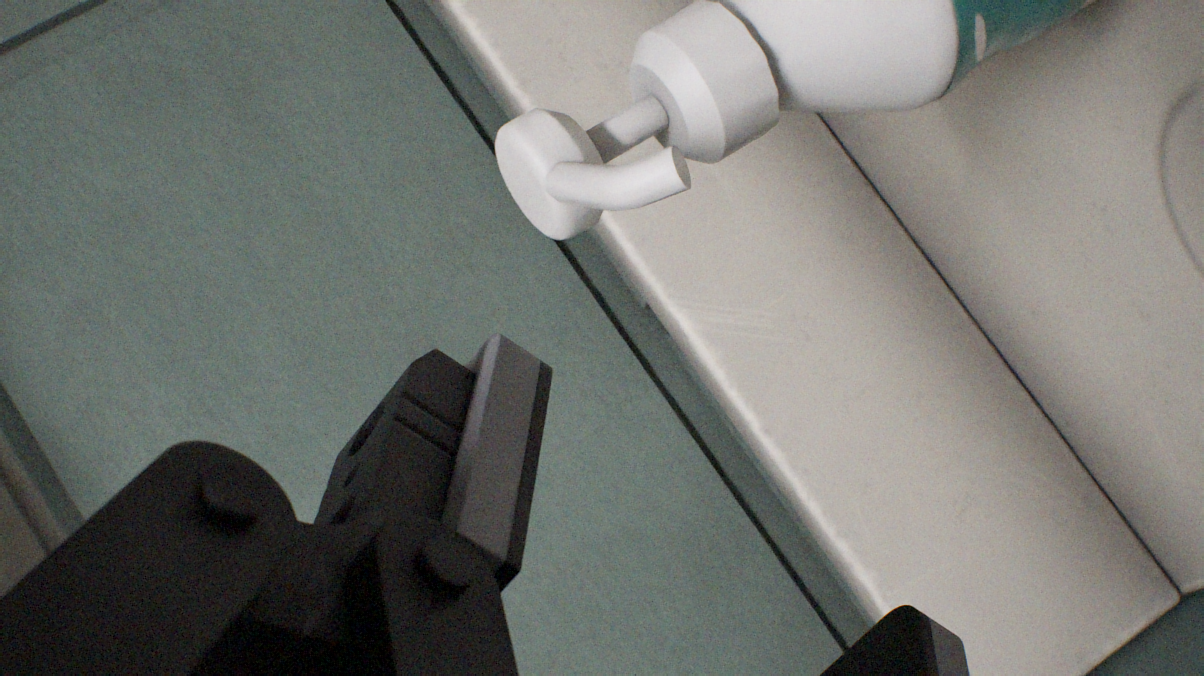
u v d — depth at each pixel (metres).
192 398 0.550
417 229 0.579
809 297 0.567
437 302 0.572
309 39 0.596
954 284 0.574
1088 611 0.545
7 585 0.524
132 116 0.578
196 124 0.580
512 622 0.541
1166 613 0.570
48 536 0.534
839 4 0.377
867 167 0.583
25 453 0.542
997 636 0.539
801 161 0.583
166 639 0.109
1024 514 0.553
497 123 0.600
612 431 0.565
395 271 0.573
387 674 0.122
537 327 0.574
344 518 0.152
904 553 0.544
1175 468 0.516
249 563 0.120
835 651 0.552
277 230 0.572
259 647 0.125
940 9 0.377
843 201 0.580
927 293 0.574
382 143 0.587
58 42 0.588
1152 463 0.526
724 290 0.564
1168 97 0.426
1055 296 0.523
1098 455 0.552
